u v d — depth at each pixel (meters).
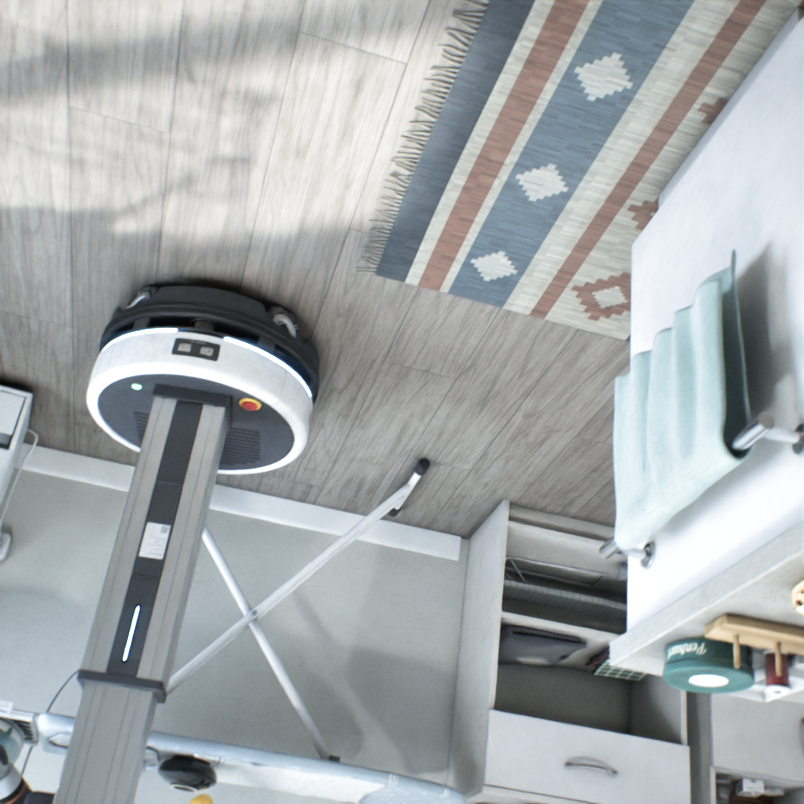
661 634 1.489
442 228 2.195
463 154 2.002
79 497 3.305
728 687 1.515
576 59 1.778
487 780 2.852
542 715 3.368
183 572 2.169
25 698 2.995
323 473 3.275
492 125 1.929
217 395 2.372
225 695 3.146
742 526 1.378
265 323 2.415
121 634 2.091
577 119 1.894
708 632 1.418
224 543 3.362
